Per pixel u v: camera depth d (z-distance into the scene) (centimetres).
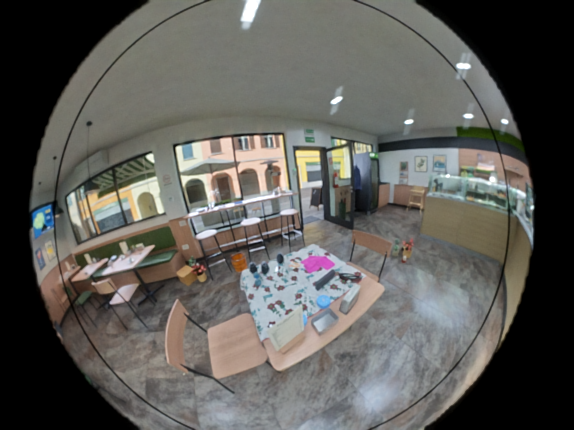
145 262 158.4
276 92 152.2
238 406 36.2
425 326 59.2
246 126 219.5
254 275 80.2
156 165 168.2
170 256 178.6
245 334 67.2
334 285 66.9
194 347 80.3
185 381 45.8
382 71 84.6
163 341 76.8
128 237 162.8
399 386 27.0
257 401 41.7
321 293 63.4
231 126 208.3
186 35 30.1
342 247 225.6
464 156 140.0
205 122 186.6
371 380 42.2
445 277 91.0
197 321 110.6
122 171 180.8
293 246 258.5
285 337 37.5
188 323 106.2
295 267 88.7
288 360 33.6
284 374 62.7
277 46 68.4
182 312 56.8
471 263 77.0
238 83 117.8
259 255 242.4
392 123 249.2
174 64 54.6
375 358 57.4
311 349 36.7
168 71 59.0
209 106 151.1
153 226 183.9
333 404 34.1
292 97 169.9
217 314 122.4
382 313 93.5
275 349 38.4
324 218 380.9
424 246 162.1
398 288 113.0
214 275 193.9
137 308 107.9
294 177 289.0
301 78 122.7
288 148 266.3
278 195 253.6
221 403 36.1
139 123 109.8
